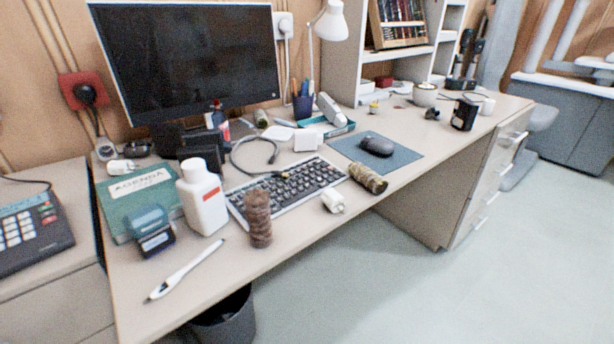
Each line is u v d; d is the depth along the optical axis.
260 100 0.851
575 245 1.430
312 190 0.579
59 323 0.446
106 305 0.489
